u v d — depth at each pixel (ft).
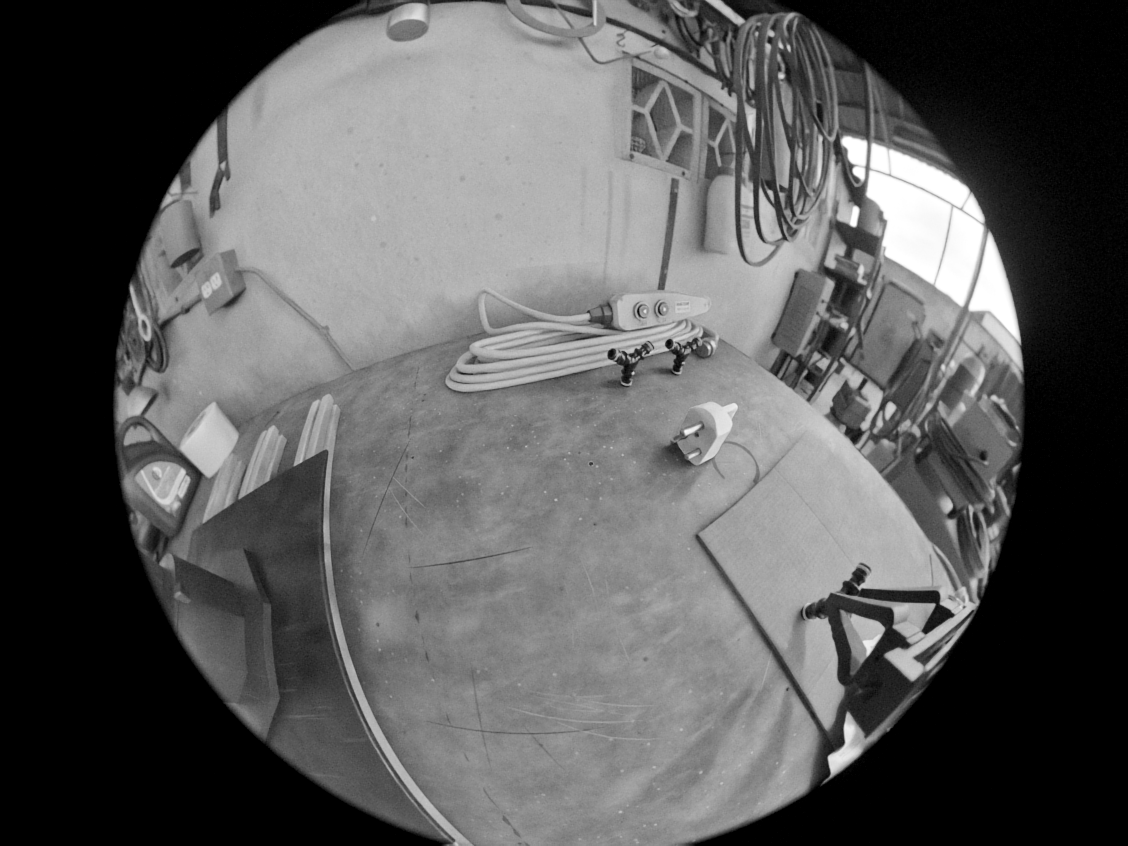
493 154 0.912
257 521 0.331
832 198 1.889
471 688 0.287
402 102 0.434
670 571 0.525
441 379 1.179
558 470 0.786
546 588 0.506
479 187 1.032
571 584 0.516
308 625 0.202
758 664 0.270
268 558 0.269
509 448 0.852
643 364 1.279
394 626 0.367
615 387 1.123
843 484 0.608
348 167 0.564
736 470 0.757
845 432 4.295
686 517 0.643
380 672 0.252
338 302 1.045
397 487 0.699
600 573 0.537
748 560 0.498
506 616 0.444
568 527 0.638
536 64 0.498
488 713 0.241
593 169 1.172
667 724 0.208
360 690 0.181
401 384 1.157
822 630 0.255
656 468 0.785
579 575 0.534
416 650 0.333
